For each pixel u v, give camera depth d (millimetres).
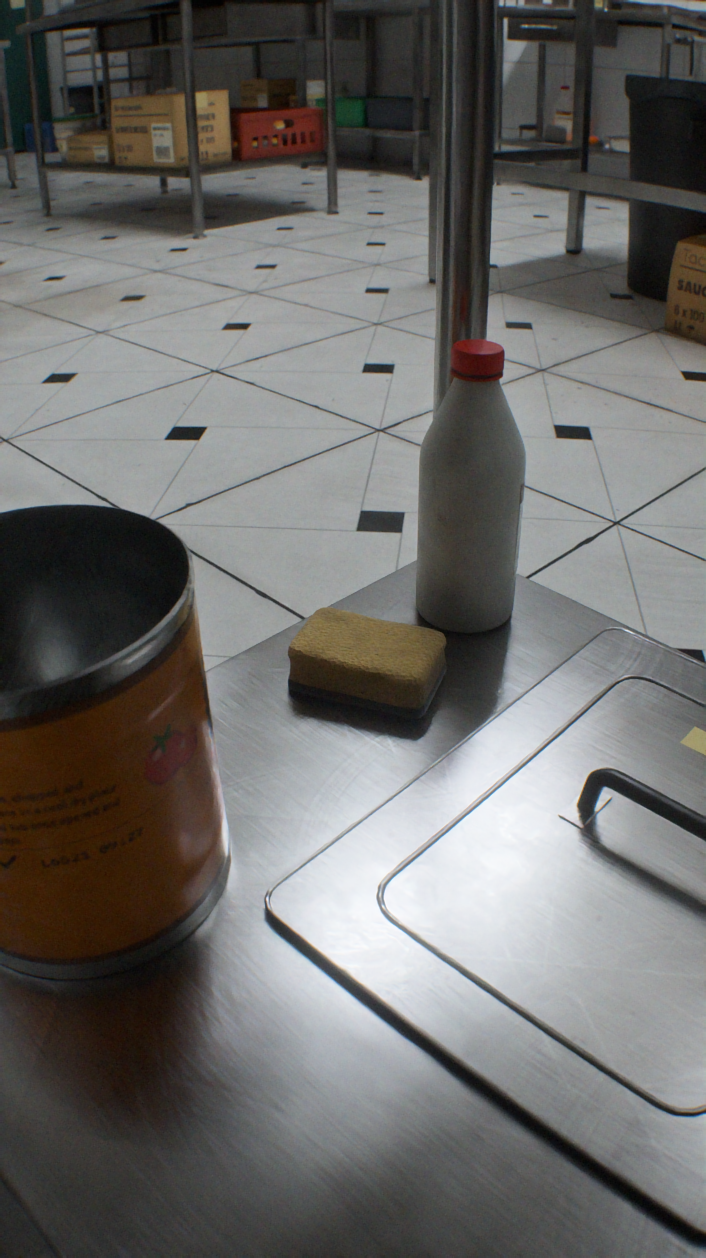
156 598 453
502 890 454
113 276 2513
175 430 1496
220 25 2732
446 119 543
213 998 410
